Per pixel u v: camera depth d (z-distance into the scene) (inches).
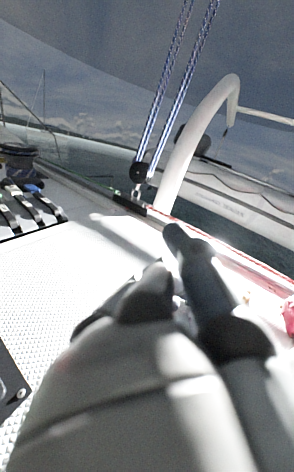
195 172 43.95
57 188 21.28
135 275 3.21
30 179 17.74
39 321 4.86
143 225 14.87
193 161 45.61
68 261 7.96
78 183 22.58
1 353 3.61
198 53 11.18
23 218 9.44
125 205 17.99
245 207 38.82
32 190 12.38
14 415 2.77
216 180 41.54
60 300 5.88
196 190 45.17
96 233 11.24
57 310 5.47
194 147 20.83
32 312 5.04
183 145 20.28
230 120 50.08
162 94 13.81
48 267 7.13
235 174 42.20
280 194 36.35
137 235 12.78
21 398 3.00
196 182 43.83
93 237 10.68
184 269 2.09
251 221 40.17
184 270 2.08
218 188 41.49
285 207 34.34
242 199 38.90
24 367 3.61
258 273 12.83
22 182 16.76
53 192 19.55
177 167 21.28
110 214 14.91
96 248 9.73
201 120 19.68
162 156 48.43
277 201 35.22
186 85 12.49
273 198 35.68
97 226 12.15
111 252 9.85
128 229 13.23
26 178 17.21
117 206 18.60
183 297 3.54
